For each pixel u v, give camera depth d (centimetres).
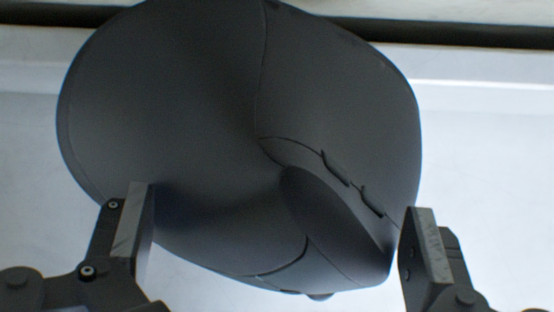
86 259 19.8
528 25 35.8
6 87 42.2
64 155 25.1
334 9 34.4
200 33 23.3
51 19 39.0
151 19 23.4
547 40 38.7
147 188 22.9
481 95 37.1
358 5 33.5
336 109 23.7
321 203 19.9
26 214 44.0
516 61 34.7
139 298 18.8
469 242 44.3
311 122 22.5
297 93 22.9
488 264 44.2
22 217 44.0
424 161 44.5
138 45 23.4
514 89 34.9
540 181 44.5
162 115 23.2
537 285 44.2
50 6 36.2
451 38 39.3
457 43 40.4
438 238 22.3
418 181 26.9
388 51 34.7
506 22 35.4
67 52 34.4
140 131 23.6
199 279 43.9
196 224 22.4
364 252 21.1
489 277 44.2
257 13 23.9
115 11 36.7
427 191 44.4
